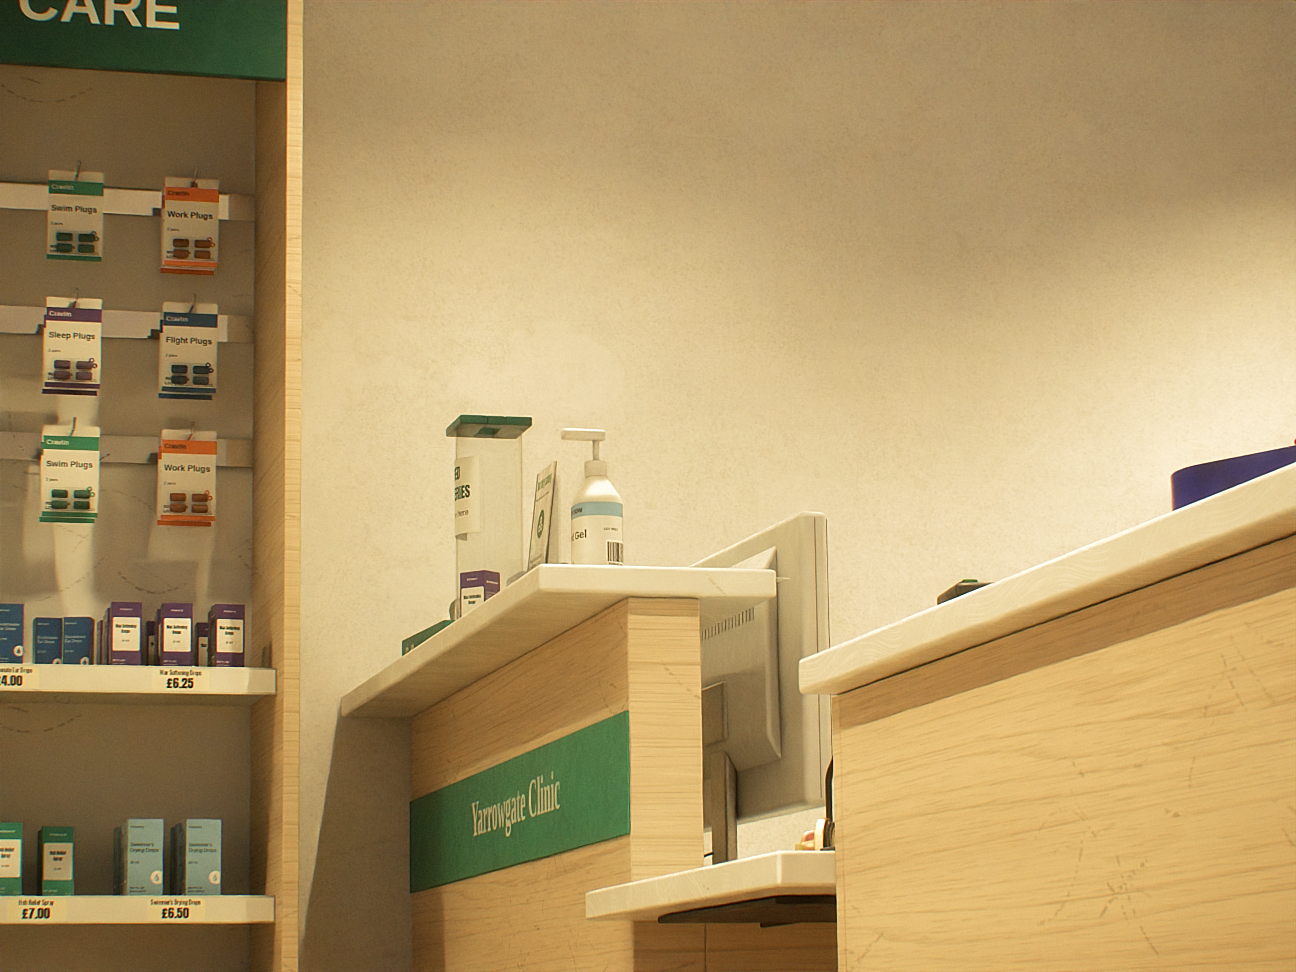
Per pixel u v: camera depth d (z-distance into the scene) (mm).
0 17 4209
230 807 4418
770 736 3636
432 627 4267
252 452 4507
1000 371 4869
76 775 4371
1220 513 1874
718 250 4784
